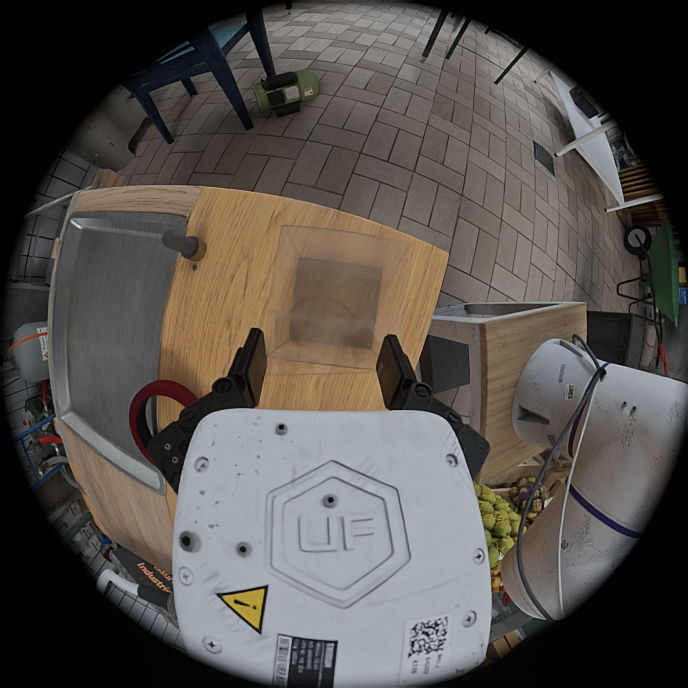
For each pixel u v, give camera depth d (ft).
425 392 0.349
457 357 2.069
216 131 2.092
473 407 1.082
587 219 2.811
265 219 0.769
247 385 0.338
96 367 0.864
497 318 0.984
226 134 2.126
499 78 1.898
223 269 0.785
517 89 2.125
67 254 0.647
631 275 3.236
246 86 1.925
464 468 0.207
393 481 0.188
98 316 0.822
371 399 0.918
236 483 0.164
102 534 2.293
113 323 0.845
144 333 0.880
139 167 1.987
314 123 2.239
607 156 1.830
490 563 1.402
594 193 2.718
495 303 1.832
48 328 0.663
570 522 0.398
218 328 0.819
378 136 2.353
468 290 2.816
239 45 1.532
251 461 0.184
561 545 0.368
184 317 0.797
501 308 1.756
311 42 1.736
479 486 2.615
